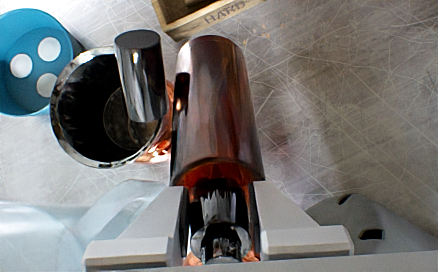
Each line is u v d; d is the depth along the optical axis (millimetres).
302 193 419
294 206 185
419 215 400
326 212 276
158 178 445
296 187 421
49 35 472
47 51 468
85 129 383
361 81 417
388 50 415
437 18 409
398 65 412
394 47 414
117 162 347
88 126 388
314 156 420
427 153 403
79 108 381
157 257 151
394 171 406
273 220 175
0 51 472
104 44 465
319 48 426
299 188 420
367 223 244
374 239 235
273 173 425
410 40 412
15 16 453
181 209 196
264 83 433
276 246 151
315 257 151
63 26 439
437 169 400
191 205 212
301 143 423
